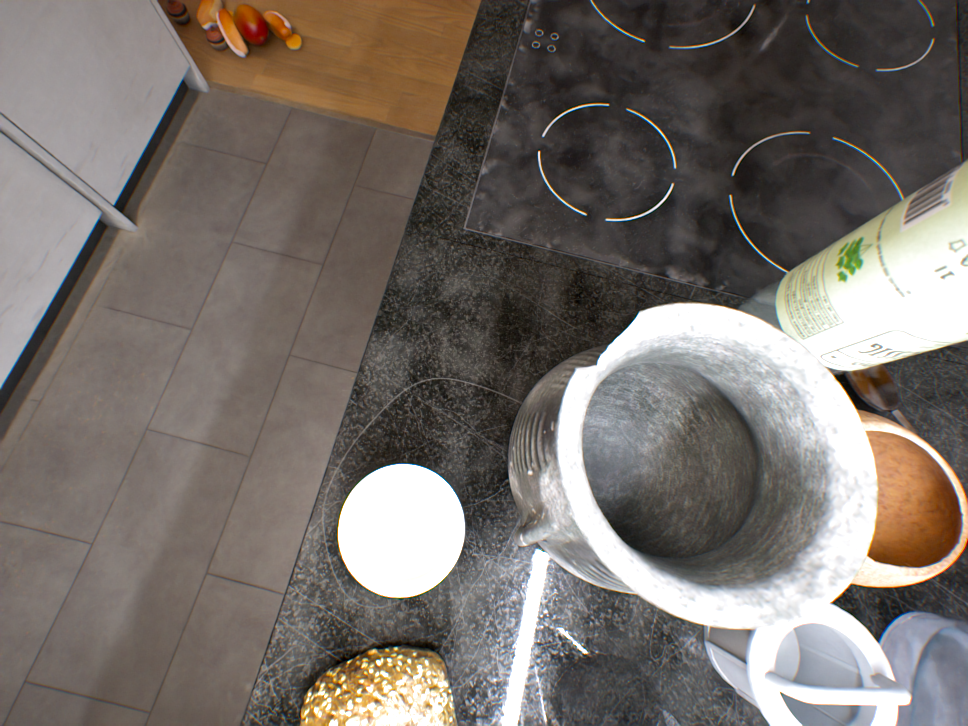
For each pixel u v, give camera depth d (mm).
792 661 349
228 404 1283
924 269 211
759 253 455
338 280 1402
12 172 1072
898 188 482
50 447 1232
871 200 477
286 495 1222
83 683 1089
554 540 278
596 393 381
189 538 1182
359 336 1355
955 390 422
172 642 1117
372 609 352
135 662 1103
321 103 1585
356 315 1373
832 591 196
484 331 420
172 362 1310
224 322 1350
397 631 349
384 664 322
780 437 249
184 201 1456
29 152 1099
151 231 1422
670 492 364
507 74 505
